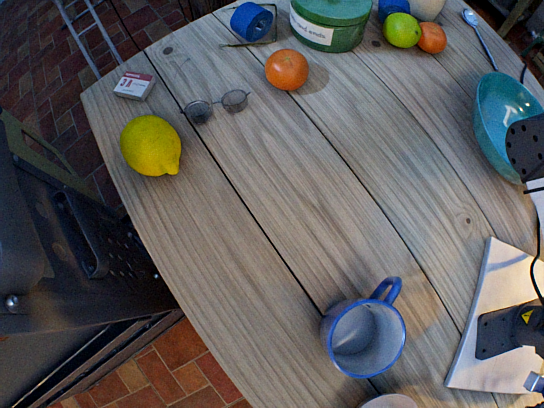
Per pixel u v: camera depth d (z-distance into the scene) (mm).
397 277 310
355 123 430
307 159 418
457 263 380
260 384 349
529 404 308
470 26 495
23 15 1645
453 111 437
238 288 379
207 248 391
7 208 227
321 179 411
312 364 355
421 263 382
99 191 1214
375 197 404
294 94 442
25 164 413
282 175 413
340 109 436
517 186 405
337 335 357
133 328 516
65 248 412
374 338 348
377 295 345
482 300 352
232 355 359
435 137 425
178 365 1045
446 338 355
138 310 514
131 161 365
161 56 468
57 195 469
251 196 407
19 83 1413
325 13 383
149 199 408
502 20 1510
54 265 350
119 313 438
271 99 441
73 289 361
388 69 455
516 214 394
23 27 1587
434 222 394
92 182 1224
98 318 368
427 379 342
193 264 387
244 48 467
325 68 454
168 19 1449
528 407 215
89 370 707
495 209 397
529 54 1435
